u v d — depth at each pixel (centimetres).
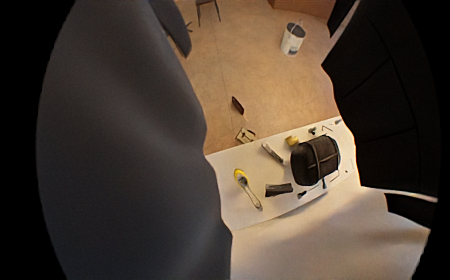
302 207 58.1
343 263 15.5
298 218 49.4
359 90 17.0
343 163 62.4
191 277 8.2
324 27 180.9
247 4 185.8
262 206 58.6
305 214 49.8
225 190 61.9
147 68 8.8
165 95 13.1
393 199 10.1
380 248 9.2
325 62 24.9
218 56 163.2
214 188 26.4
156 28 9.6
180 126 18.6
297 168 55.5
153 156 8.5
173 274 5.7
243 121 149.3
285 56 162.9
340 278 12.5
